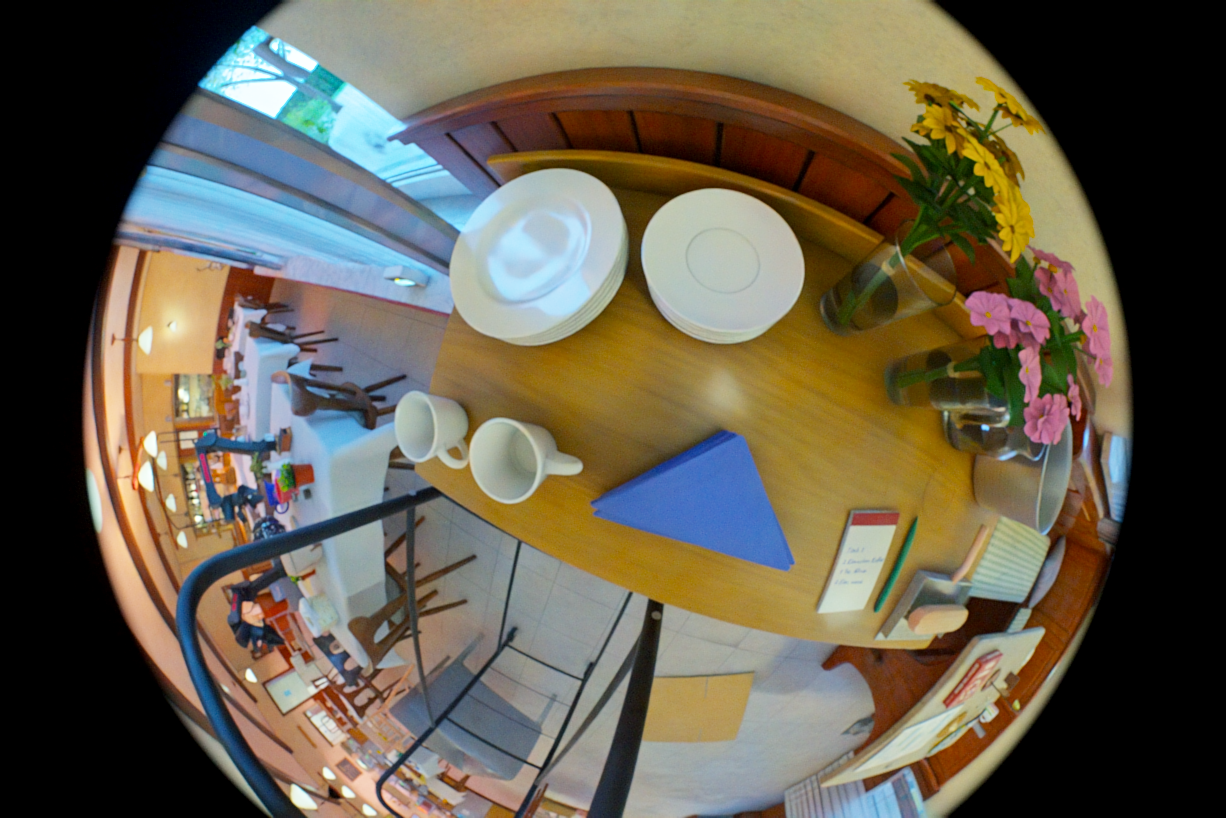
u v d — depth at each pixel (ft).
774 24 0.173
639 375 0.962
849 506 0.796
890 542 0.723
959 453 0.637
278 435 2.407
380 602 2.962
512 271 0.905
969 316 0.485
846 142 0.367
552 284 0.872
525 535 1.093
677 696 3.783
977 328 0.487
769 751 3.274
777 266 0.682
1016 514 0.312
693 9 0.208
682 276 0.755
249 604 7.289
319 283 2.905
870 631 0.742
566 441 1.032
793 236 0.635
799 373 0.835
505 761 2.435
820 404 0.820
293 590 4.339
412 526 1.551
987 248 0.260
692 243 0.751
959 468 0.635
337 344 5.576
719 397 0.904
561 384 1.028
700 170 0.704
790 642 3.323
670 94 0.474
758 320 0.690
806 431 0.836
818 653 3.175
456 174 1.213
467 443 1.140
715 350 0.900
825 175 0.572
